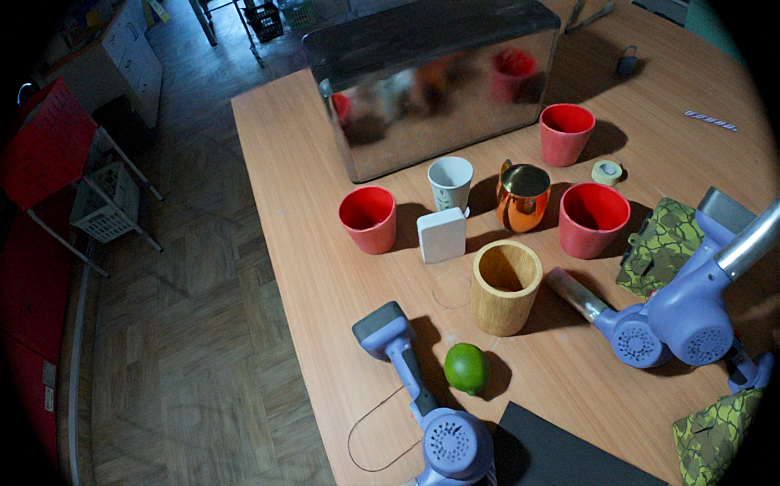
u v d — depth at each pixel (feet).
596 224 1.972
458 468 1.195
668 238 1.389
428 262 2.053
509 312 1.521
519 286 1.757
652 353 1.330
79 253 5.488
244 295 5.345
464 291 1.938
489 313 1.588
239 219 6.372
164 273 5.912
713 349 1.062
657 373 1.509
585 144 2.222
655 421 1.395
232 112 8.835
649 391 1.473
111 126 7.826
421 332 1.841
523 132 2.632
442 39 1.944
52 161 4.272
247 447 4.016
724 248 1.081
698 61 2.897
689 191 2.063
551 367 1.625
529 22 1.947
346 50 2.010
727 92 2.580
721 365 1.455
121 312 5.566
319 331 1.944
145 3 15.435
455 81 2.102
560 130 2.406
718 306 1.068
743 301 1.598
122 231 5.795
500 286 1.869
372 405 1.666
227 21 13.936
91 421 4.468
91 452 4.173
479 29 1.956
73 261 6.067
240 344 4.858
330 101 1.943
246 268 5.656
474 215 2.240
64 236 5.974
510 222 2.006
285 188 2.709
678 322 1.110
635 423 1.410
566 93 2.844
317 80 1.931
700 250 1.263
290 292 2.130
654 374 1.510
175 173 7.673
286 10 9.377
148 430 4.297
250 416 4.236
